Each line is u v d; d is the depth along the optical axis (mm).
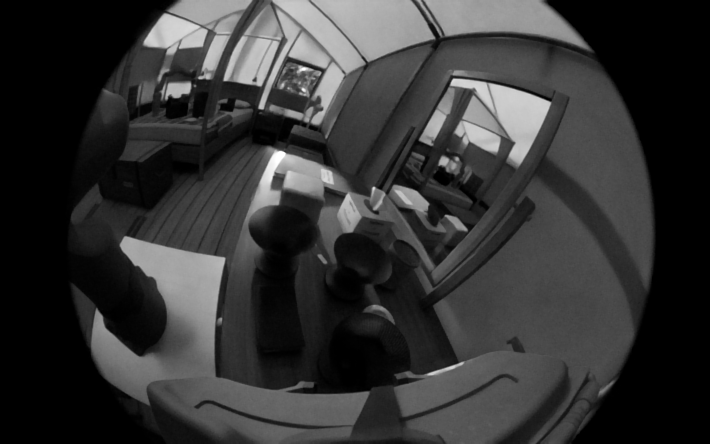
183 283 229
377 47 1006
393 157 594
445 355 305
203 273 278
